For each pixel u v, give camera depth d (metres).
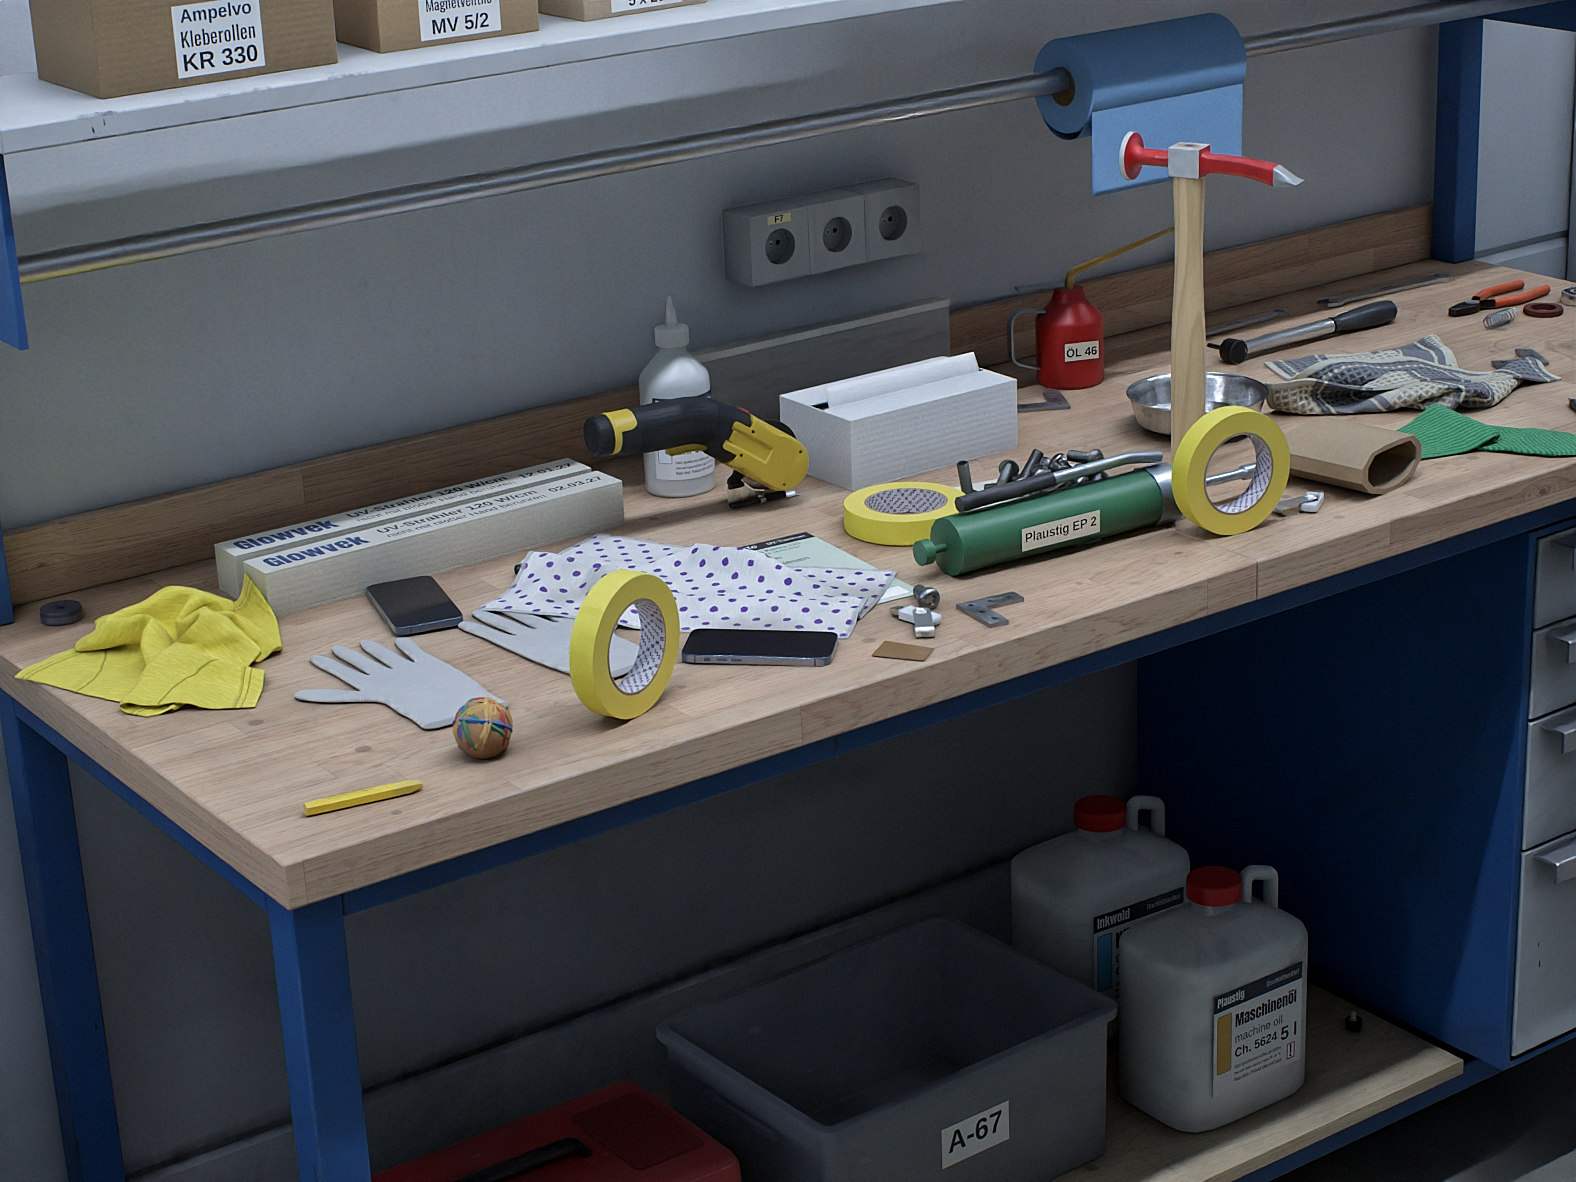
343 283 2.869
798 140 3.145
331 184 2.834
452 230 2.925
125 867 2.896
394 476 2.935
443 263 2.929
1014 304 3.355
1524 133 3.824
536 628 2.610
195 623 2.555
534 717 2.426
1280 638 3.360
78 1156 2.863
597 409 3.057
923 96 2.961
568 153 2.981
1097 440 3.077
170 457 2.809
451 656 2.565
